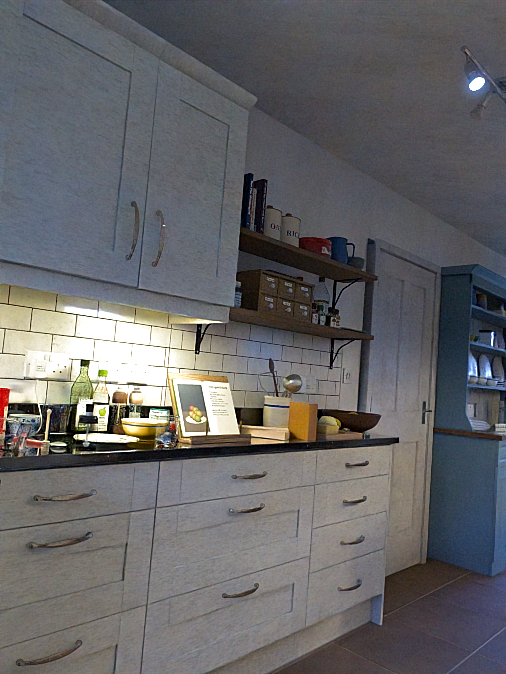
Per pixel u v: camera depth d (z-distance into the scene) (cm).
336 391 291.8
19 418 158.7
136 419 186.4
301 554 214.5
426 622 265.6
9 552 132.2
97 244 150.0
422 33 186.9
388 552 325.5
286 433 212.7
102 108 151.1
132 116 157.3
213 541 181.6
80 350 183.5
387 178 318.4
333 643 236.5
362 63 206.9
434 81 215.2
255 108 246.9
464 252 415.7
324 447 221.3
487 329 444.9
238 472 189.0
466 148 271.6
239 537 190.5
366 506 249.0
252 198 220.4
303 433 220.4
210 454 176.2
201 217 177.4
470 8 173.0
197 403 193.3
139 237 159.1
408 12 177.0
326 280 286.7
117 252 153.8
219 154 183.1
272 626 202.1
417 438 351.9
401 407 336.6
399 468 334.9
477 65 193.2
